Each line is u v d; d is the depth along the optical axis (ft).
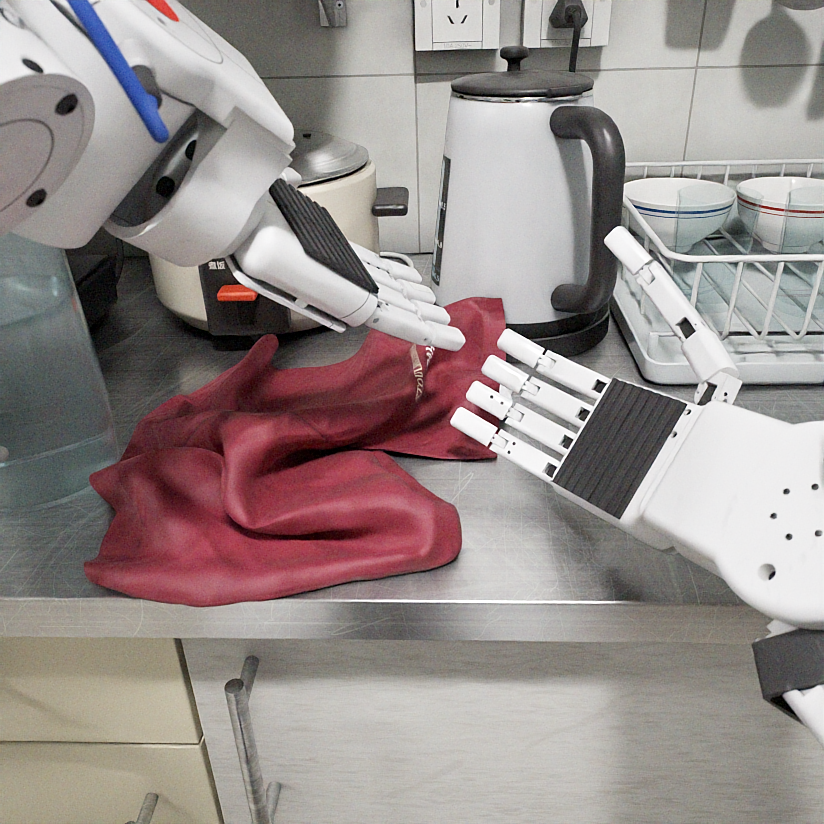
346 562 1.414
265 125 1.020
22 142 0.745
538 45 2.596
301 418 1.608
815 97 2.745
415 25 2.581
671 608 1.367
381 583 1.425
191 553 1.444
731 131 2.811
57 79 0.709
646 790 1.822
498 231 2.088
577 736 1.738
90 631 1.449
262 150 1.057
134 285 2.850
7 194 0.799
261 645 1.634
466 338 2.059
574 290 2.074
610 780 1.809
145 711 1.751
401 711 1.719
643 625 1.390
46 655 1.673
